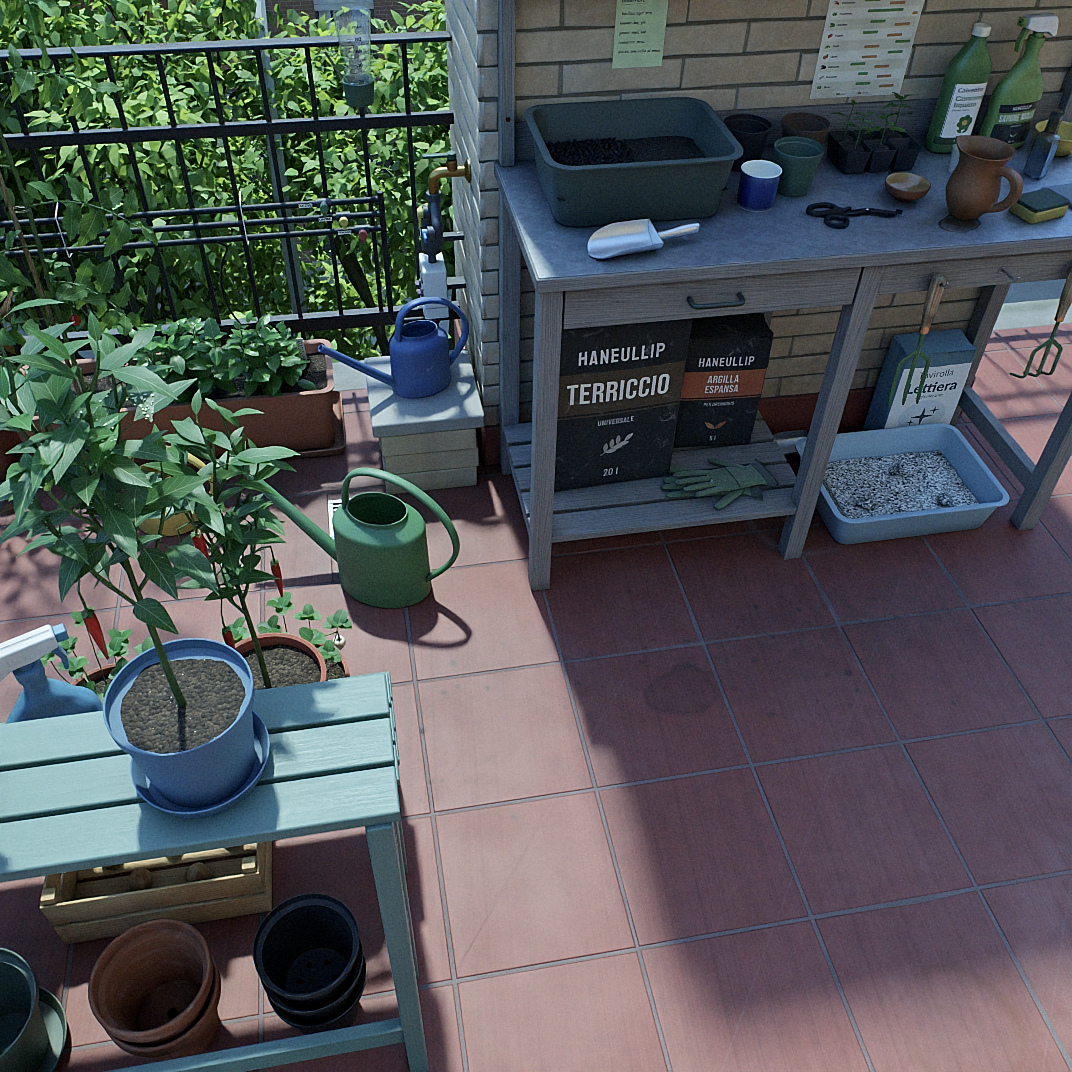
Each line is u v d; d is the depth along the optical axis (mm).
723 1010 1739
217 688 1076
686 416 2482
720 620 2372
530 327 2478
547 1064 1672
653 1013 1735
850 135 2191
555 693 2213
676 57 2092
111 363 769
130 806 1104
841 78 2182
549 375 1993
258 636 1412
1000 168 1912
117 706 1055
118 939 1585
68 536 823
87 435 745
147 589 2408
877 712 2193
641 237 1910
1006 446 2630
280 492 2661
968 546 2565
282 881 1891
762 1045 1700
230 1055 1514
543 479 2182
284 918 1600
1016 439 2880
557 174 1875
